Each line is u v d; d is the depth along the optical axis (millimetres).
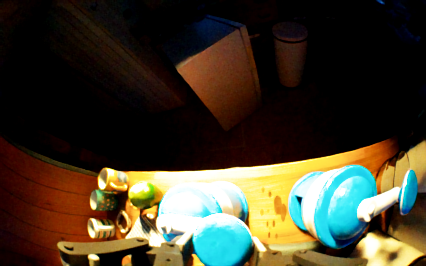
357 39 721
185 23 1211
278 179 275
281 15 907
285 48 853
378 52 591
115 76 1246
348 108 874
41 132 474
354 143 768
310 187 162
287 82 1174
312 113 1049
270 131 1184
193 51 682
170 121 1785
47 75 951
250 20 1024
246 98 1093
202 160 1380
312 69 1172
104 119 2055
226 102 1029
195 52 669
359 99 814
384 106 582
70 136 1940
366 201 58
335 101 963
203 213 158
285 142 1088
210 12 1096
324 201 109
